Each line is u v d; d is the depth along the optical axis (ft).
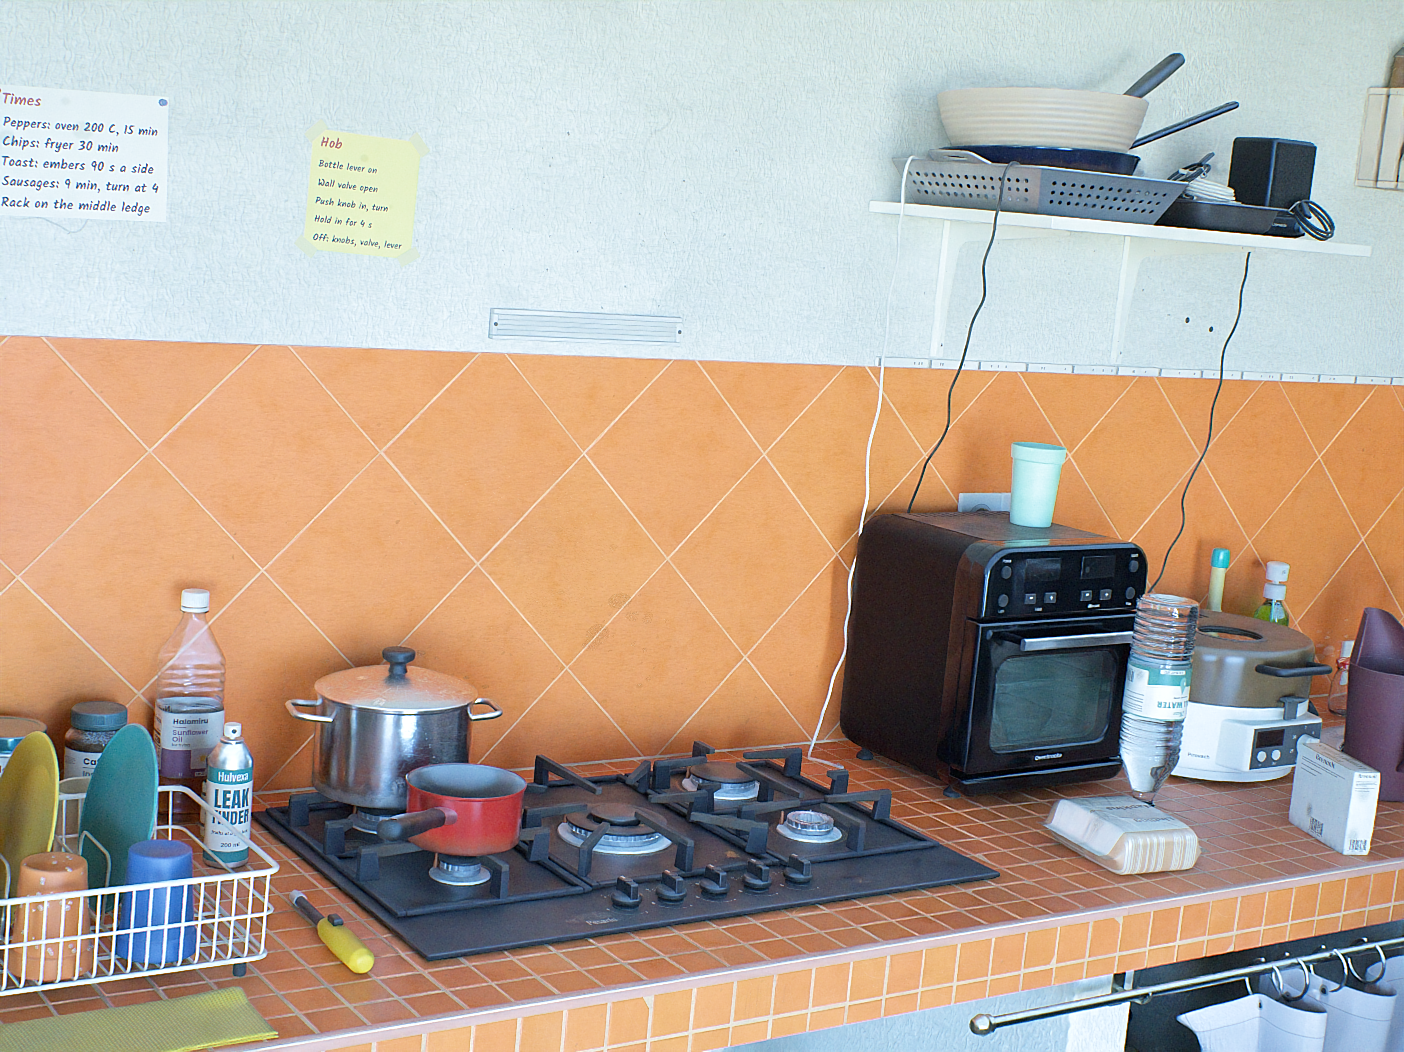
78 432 8.016
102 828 7.223
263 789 8.732
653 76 9.179
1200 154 11.143
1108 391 11.044
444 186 8.716
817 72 9.662
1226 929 8.654
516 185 8.903
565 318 9.121
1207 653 10.084
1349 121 11.749
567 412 9.214
